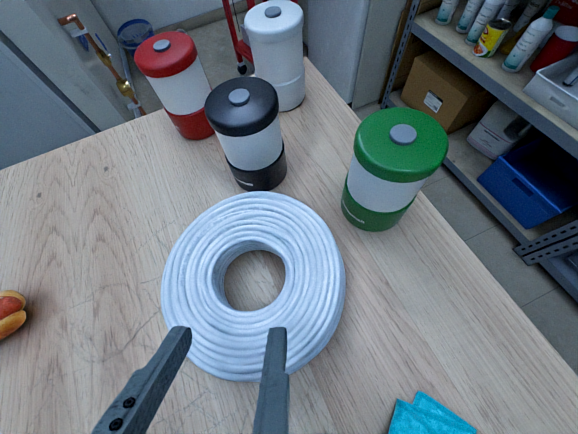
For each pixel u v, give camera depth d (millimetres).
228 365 189
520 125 1125
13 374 252
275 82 336
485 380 214
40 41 1031
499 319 233
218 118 224
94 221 325
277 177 303
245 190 323
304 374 229
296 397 222
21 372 252
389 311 245
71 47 1152
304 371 230
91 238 314
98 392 238
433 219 282
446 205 1254
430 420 203
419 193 298
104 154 376
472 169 1216
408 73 1454
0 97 1144
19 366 255
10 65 1071
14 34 985
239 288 269
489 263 1114
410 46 1292
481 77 953
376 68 1398
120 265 294
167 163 356
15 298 254
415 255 266
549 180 1146
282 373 126
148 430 221
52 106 1257
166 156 362
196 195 327
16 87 1139
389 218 248
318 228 229
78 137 1433
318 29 1503
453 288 248
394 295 251
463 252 263
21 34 992
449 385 215
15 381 249
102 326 265
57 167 374
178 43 284
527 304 1029
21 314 256
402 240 275
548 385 208
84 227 322
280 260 278
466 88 1127
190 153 360
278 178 307
